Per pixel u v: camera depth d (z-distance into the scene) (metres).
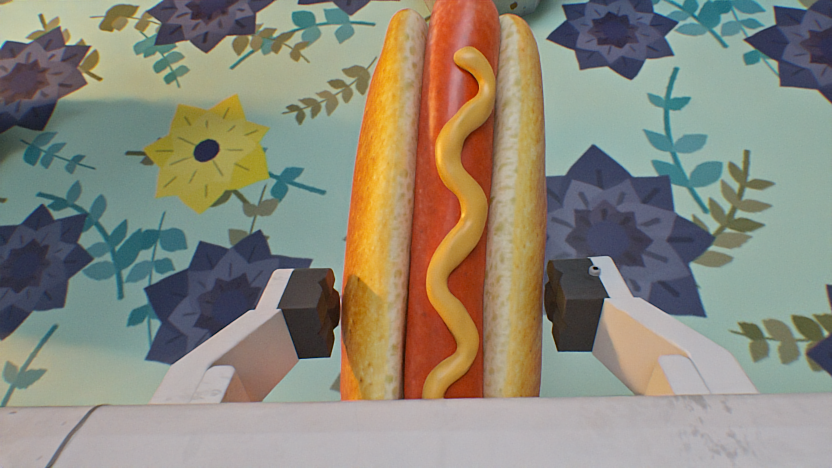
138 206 0.254
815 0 0.274
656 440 0.059
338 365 0.210
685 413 0.062
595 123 0.252
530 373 0.111
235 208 0.248
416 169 0.110
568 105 0.258
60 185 0.264
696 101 0.252
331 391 0.205
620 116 0.252
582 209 0.231
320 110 0.271
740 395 0.065
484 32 0.104
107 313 0.229
